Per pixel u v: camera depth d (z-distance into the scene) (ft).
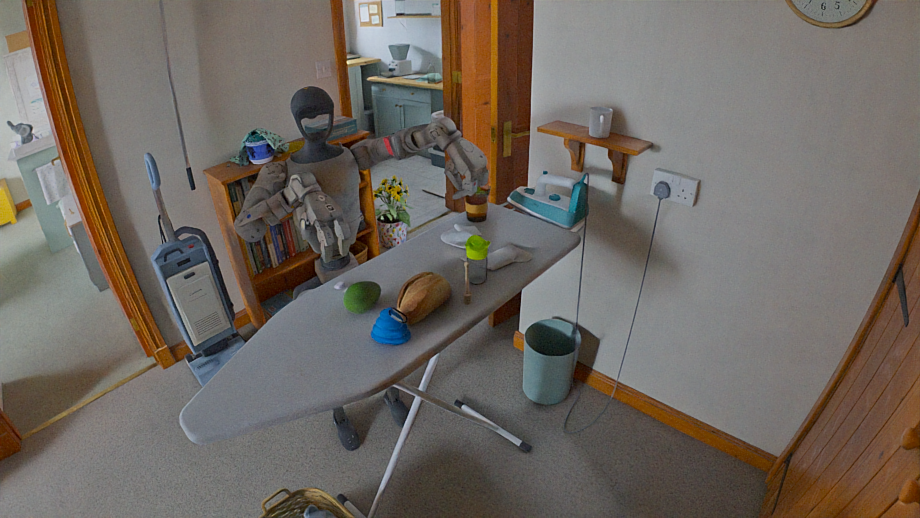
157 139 5.491
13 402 5.426
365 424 5.840
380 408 6.092
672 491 4.790
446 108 10.206
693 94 3.964
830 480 2.643
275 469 5.130
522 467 5.254
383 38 15.804
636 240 5.056
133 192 5.450
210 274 5.858
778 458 4.607
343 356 2.964
